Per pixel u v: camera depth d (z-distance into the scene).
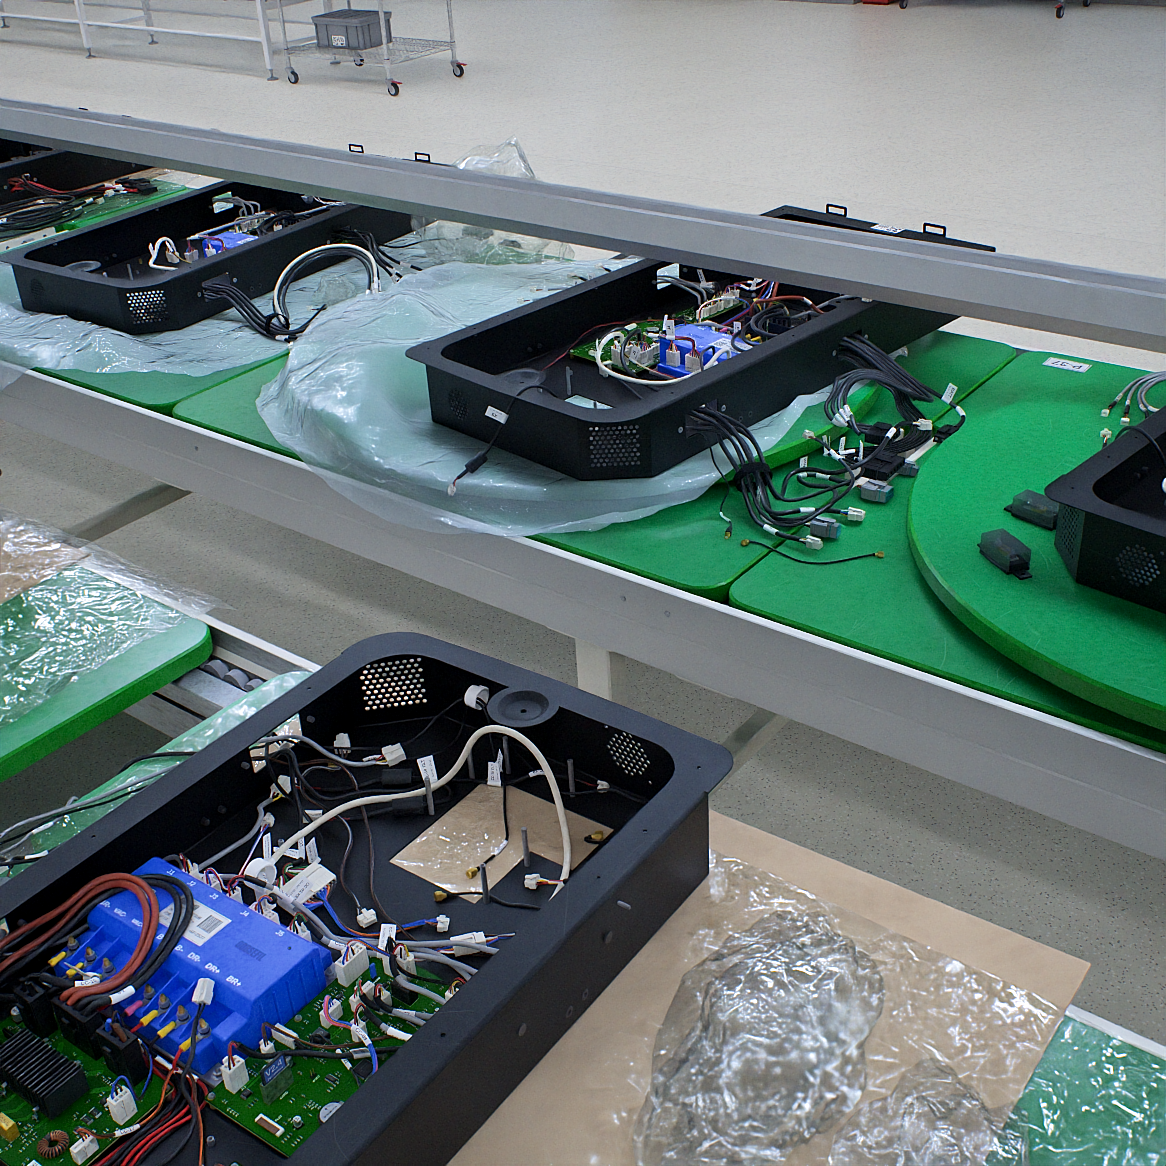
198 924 1.229
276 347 2.592
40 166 3.551
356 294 2.825
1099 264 5.108
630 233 0.763
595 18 10.194
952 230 5.539
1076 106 7.152
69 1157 1.083
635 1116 1.103
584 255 5.525
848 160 6.509
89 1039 1.150
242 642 1.755
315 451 2.108
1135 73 7.717
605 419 1.896
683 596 1.781
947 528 1.795
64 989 1.206
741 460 1.947
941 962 1.222
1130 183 5.950
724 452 1.959
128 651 1.731
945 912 1.273
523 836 1.333
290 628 3.276
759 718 2.478
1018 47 8.488
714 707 2.920
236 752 1.370
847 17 9.668
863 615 1.709
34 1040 1.152
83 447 2.561
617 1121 1.100
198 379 2.484
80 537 3.237
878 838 2.550
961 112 7.177
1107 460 1.714
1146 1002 2.194
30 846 2.661
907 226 5.614
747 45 9.009
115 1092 1.101
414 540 2.072
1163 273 4.990
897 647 1.646
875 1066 1.131
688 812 1.259
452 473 2.004
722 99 7.729
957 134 6.804
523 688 1.436
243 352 2.581
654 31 9.616
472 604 3.323
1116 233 5.397
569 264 2.778
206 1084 1.150
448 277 2.675
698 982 1.218
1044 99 7.318
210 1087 1.147
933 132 6.862
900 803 2.629
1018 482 1.892
